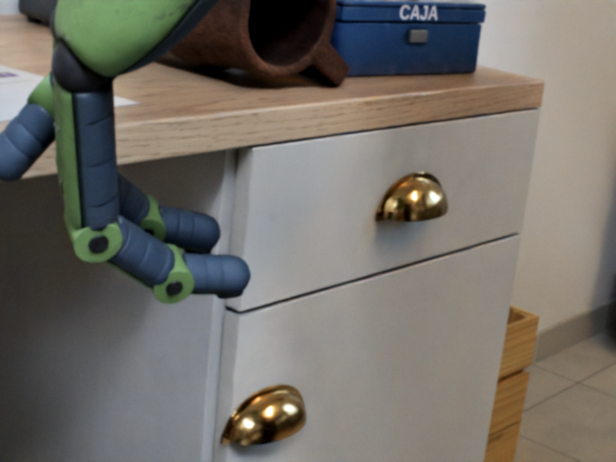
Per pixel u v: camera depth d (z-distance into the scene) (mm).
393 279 1082
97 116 328
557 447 2146
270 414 966
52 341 1106
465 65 1167
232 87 961
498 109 1142
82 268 1052
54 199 1067
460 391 1238
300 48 985
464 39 1155
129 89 909
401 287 1096
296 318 988
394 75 1109
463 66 1165
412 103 1030
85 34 310
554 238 2468
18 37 1123
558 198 2433
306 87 997
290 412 980
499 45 2101
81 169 339
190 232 399
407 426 1175
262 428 958
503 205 1199
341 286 1026
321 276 998
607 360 2596
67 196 349
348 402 1082
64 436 1118
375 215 1033
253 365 961
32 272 1112
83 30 310
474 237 1172
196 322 952
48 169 748
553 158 2369
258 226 919
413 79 1102
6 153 378
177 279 382
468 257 1174
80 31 310
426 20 1112
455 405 1238
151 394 1009
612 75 2476
